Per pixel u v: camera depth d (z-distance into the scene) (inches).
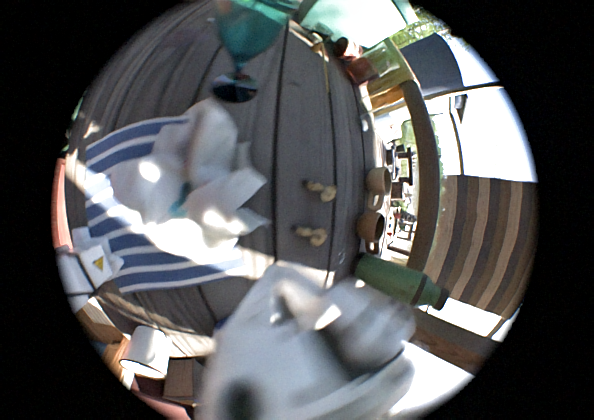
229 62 3.57
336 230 10.24
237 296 6.42
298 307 2.31
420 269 10.76
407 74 6.39
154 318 3.08
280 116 6.32
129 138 2.00
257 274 7.02
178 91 2.81
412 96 7.76
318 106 7.63
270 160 6.54
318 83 7.27
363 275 10.94
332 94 8.23
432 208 9.68
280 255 7.70
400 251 77.59
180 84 2.68
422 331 6.88
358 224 11.31
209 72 3.27
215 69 3.37
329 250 10.59
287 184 7.30
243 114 5.20
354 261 12.46
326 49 6.92
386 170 10.75
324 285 2.32
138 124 2.10
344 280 12.68
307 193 8.14
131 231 2.84
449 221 10.59
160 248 3.88
